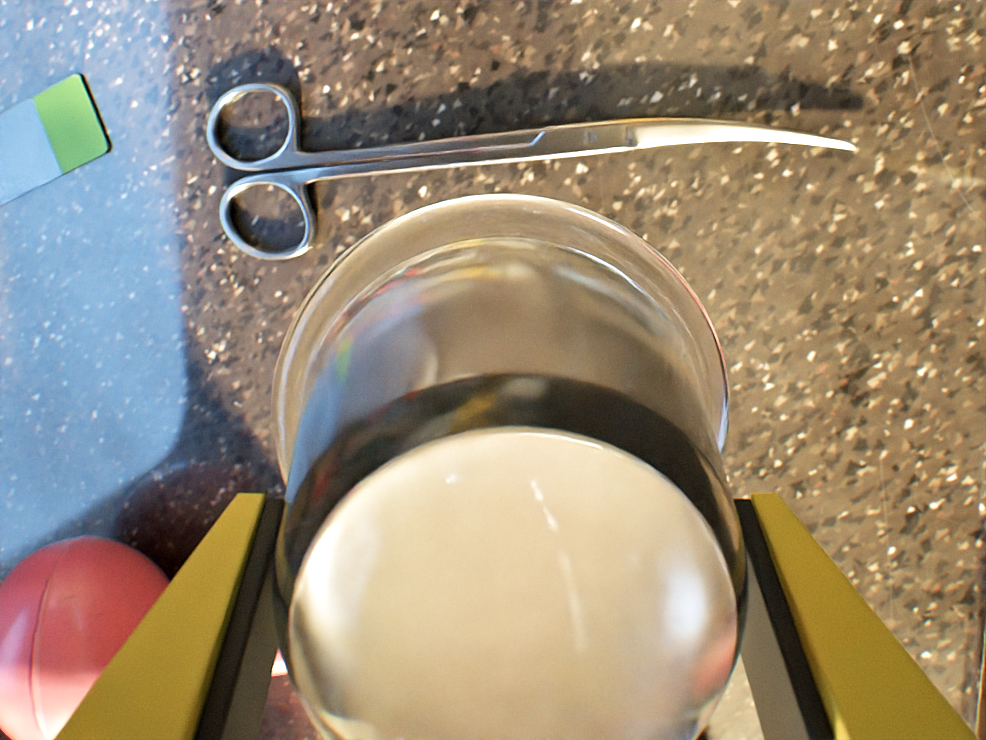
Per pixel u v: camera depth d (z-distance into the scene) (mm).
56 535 354
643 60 285
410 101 303
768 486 289
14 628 294
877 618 93
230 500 334
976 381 272
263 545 103
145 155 327
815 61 274
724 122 277
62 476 351
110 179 332
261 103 315
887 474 280
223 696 84
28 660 289
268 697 339
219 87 318
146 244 331
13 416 353
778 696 92
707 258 286
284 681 337
